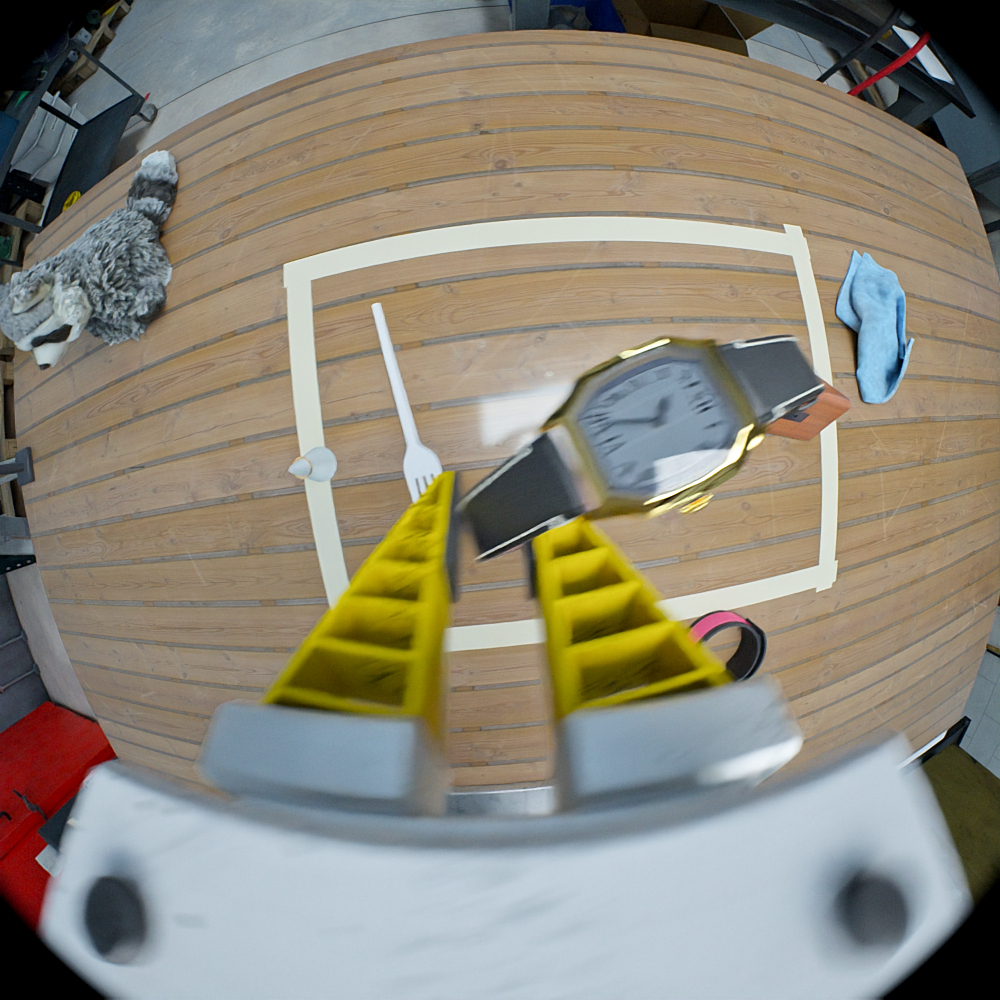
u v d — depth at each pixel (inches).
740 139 12.25
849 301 13.07
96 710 18.13
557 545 3.10
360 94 12.34
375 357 14.38
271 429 14.85
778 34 32.21
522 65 12.00
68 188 32.52
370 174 13.14
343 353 14.37
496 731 16.74
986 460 14.07
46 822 24.44
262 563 15.73
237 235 13.53
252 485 15.22
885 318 11.66
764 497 14.88
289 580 15.81
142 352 14.35
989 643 40.31
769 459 14.63
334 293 14.00
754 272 13.42
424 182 13.21
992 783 19.09
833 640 15.92
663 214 13.20
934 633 15.95
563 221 13.40
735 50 28.28
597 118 12.48
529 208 13.35
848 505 14.83
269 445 14.95
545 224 13.45
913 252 12.45
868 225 12.49
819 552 15.20
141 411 14.79
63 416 14.86
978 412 13.64
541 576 2.74
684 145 12.53
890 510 14.81
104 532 15.82
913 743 17.57
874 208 12.24
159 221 12.76
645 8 30.92
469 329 14.18
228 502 15.36
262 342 14.31
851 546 15.13
